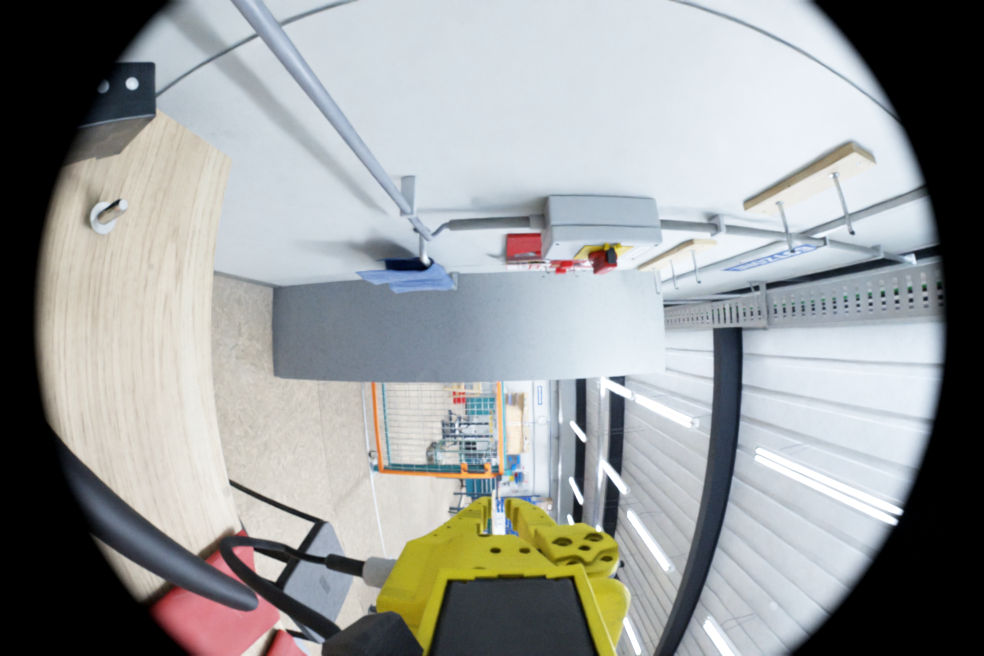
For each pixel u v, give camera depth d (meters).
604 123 0.326
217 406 0.910
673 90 0.247
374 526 2.166
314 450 1.562
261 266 0.915
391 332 1.280
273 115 0.258
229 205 0.446
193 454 0.166
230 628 0.119
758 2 0.104
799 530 1.427
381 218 0.628
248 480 0.996
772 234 0.581
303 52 0.184
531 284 1.270
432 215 0.635
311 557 0.076
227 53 0.151
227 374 0.989
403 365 1.271
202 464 0.173
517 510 0.130
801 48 0.126
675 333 4.072
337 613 0.529
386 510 2.474
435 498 4.382
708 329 3.299
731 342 2.690
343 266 1.035
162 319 0.153
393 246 0.844
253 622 0.145
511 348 1.259
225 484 0.193
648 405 3.853
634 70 0.229
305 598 0.442
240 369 1.069
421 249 0.709
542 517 0.119
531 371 1.252
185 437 0.162
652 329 1.241
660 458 4.323
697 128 0.305
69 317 0.074
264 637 0.155
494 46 0.213
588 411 8.864
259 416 1.154
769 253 0.796
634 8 0.154
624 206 0.539
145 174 0.122
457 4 0.164
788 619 1.062
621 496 5.808
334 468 1.748
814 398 1.641
